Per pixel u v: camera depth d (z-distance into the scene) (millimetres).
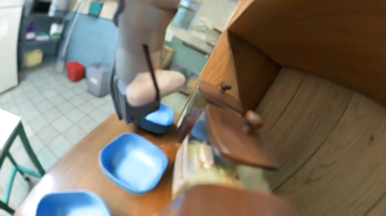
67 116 929
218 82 380
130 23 116
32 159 235
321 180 108
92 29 1286
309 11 66
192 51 2940
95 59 1475
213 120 151
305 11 70
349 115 98
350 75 82
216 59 353
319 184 108
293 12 86
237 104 286
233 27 266
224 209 56
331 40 73
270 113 318
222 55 346
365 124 65
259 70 351
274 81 354
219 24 2612
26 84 708
